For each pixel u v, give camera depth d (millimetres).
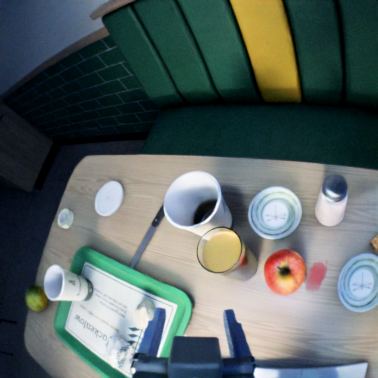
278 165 477
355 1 387
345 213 382
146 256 520
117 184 634
